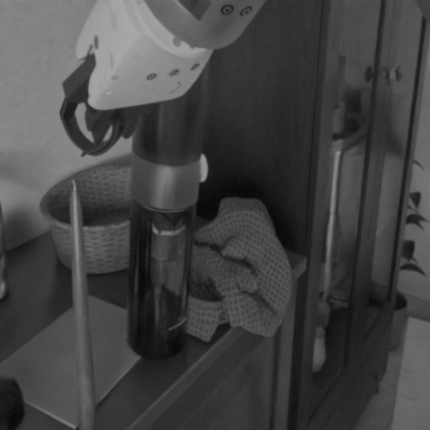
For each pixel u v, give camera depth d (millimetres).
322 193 1253
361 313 1710
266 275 938
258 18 1208
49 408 683
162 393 720
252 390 983
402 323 2391
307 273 1277
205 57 450
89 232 927
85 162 1180
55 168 1114
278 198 1278
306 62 1163
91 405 638
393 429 896
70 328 825
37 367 747
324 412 1569
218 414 889
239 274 855
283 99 1214
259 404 1021
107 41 404
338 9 1143
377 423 2061
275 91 1222
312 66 1157
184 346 805
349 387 1748
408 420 915
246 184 1323
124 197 1174
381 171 1617
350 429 1853
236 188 1343
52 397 700
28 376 731
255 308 860
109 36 401
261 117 1258
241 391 945
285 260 947
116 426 667
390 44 1475
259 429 1042
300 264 1034
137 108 520
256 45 1225
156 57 410
